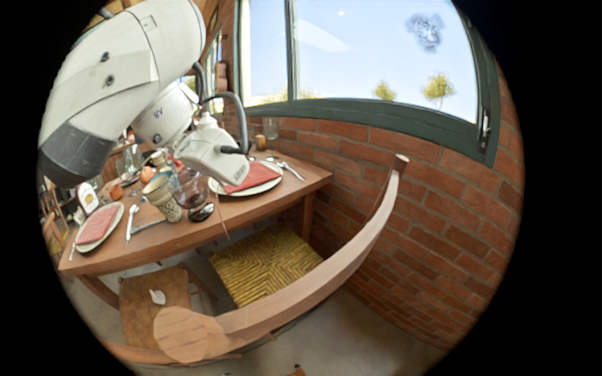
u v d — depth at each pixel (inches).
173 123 5.46
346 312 21.89
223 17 42.02
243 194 15.23
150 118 4.53
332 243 28.52
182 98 5.70
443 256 9.15
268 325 2.51
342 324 19.32
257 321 2.00
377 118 14.92
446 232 9.18
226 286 16.11
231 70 47.95
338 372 8.21
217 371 8.23
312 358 12.85
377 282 19.59
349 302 24.09
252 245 22.90
